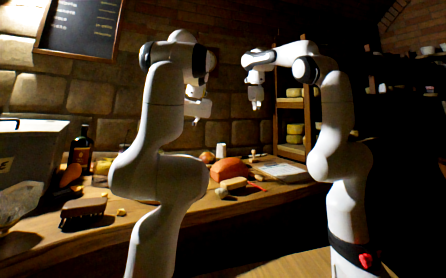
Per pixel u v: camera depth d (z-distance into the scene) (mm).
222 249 736
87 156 982
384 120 2167
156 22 1566
